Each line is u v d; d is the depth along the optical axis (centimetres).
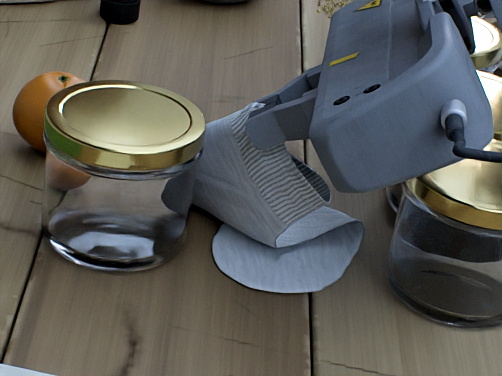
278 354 63.7
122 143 64.3
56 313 64.1
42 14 96.8
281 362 63.2
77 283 66.6
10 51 90.3
